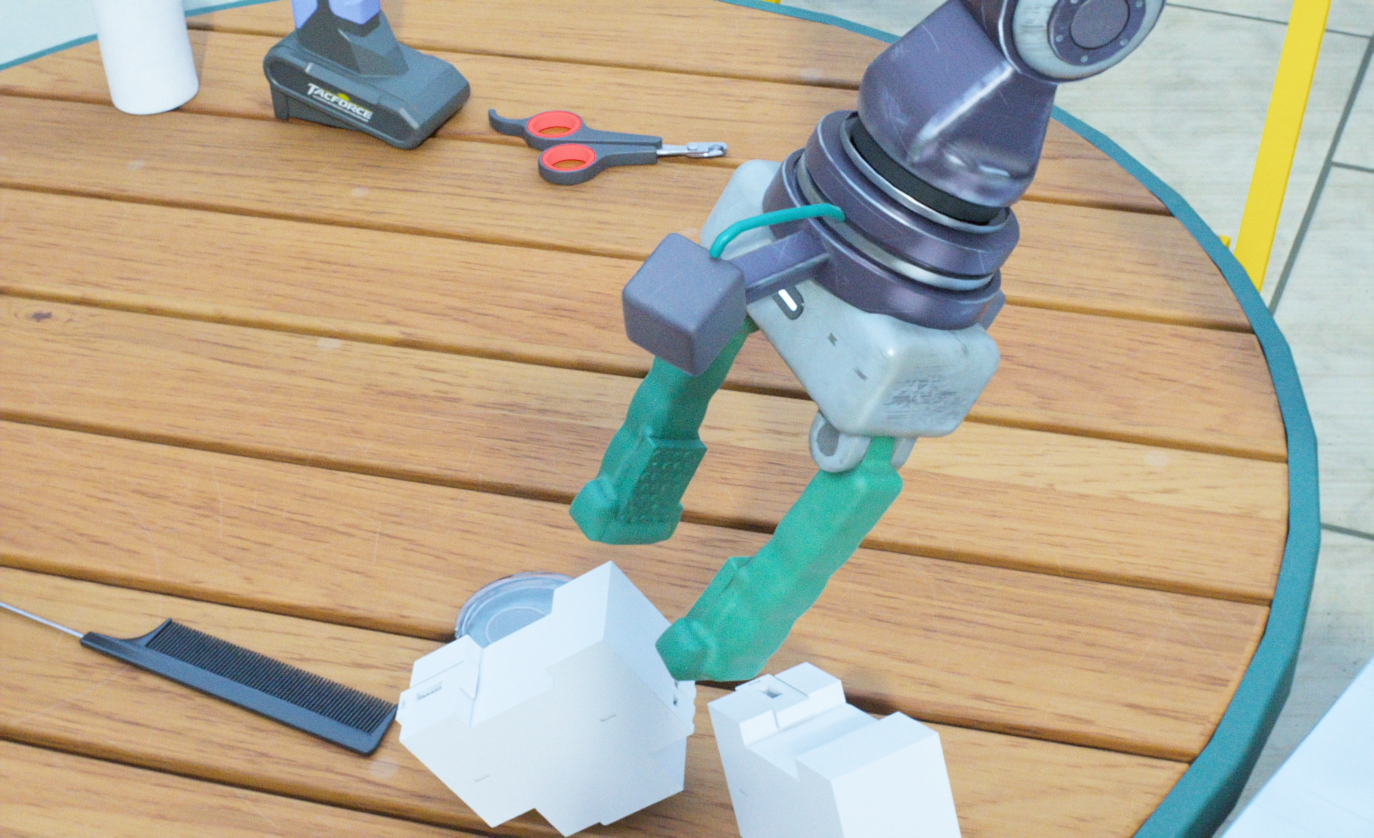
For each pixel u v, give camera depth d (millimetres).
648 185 1056
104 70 1178
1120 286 972
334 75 1089
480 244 1023
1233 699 774
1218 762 751
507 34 1184
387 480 891
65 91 1163
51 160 1106
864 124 606
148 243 1039
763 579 653
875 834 647
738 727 691
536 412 921
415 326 974
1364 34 2655
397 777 762
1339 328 2183
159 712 792
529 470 891
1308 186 2389
